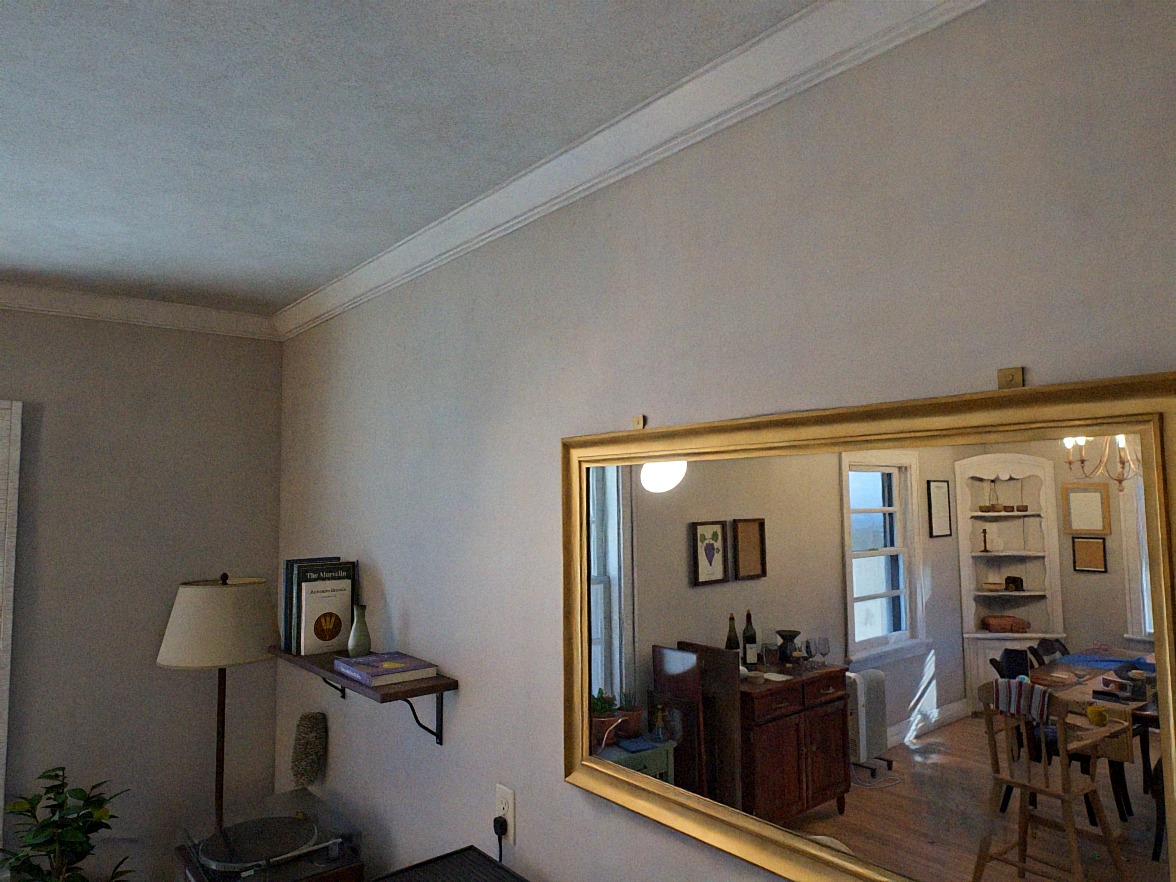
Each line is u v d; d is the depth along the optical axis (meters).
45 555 2.427
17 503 2.371
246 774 2.756
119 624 2.541
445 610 1.920
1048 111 0.901
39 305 2.446
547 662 1.592
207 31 1.122
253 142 1.471
